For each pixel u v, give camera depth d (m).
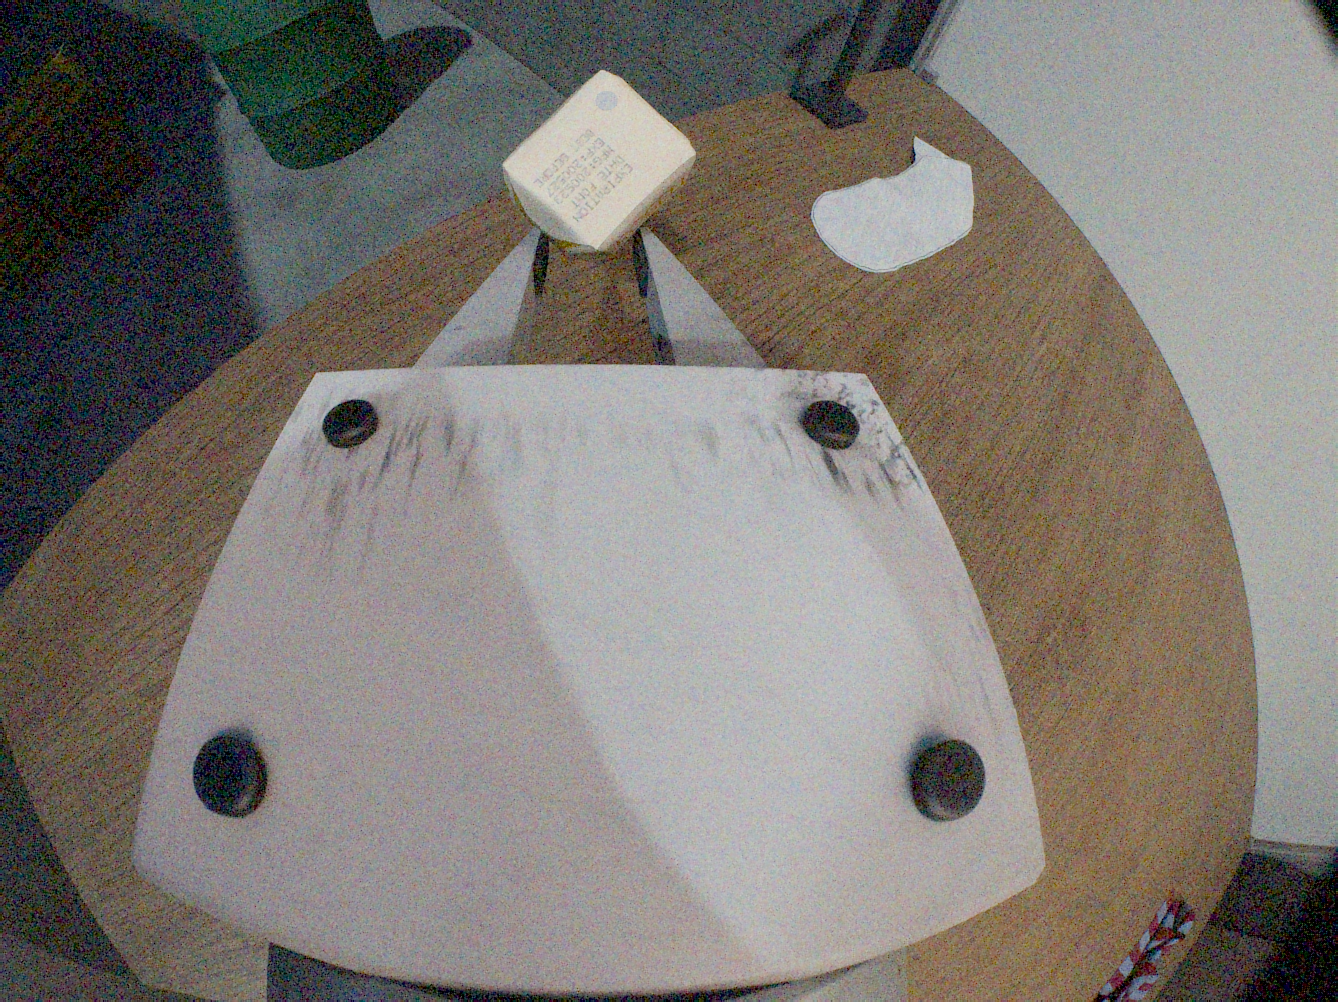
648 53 1.028
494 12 1.473
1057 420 0.279
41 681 0.210
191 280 1.313
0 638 0.214
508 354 0.095
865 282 0.305
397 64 1.634
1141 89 0.169
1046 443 0.273
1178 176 0.186
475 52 1.640
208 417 0.273
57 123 0.918
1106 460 0.270
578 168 0.109
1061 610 0.238
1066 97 0.263
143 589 0.240
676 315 0.107
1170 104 0.146
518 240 0.308
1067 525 0.255
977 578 0.247
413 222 1.345
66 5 0.845
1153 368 0.301
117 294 1.317
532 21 1.328
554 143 0.107
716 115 0.352
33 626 0.222
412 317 0.292
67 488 1.099
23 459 1.125
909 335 0.293
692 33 0.861
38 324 1.307
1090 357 0.298
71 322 1.294
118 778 0.197
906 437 0.272
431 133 1.470
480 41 1.672
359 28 1.075
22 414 1.180
